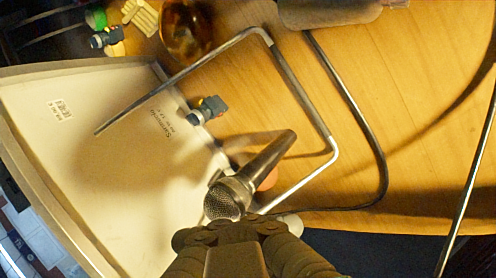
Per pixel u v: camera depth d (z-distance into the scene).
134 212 0.295
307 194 0.424
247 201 0.274
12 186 3.475
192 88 0.474
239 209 0.267
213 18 0.345
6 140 0.193
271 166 0.317
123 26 0.519
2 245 4.295
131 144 0.347
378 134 0.280
